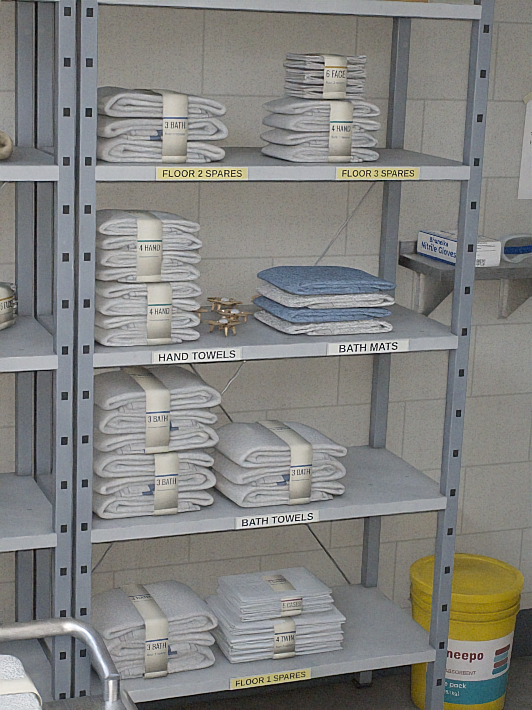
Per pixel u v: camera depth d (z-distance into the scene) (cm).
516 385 400.6
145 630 331.3
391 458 374.5
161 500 323.3
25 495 334.4
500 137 380.9
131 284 311.0
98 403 317.2
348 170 316.5
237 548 380.0
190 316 317.4
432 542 402.2
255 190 358.9
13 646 346.9
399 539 398.0
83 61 290.0
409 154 350.9
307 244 367.5
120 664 331.1
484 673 378.6
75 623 192.0
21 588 355.0
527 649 423.0
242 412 371.5
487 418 399.5
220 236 358.3
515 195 386.6
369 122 323.8
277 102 326.2
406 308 366.8
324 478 337.8
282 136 320.5
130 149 304.6
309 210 365.5
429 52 367.7
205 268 358.7
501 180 384.0
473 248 332.9
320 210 366.6
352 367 380.3
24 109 328.6
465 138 328.7
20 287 337.7
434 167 324.4
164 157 305.4
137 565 370.5
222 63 348.3
